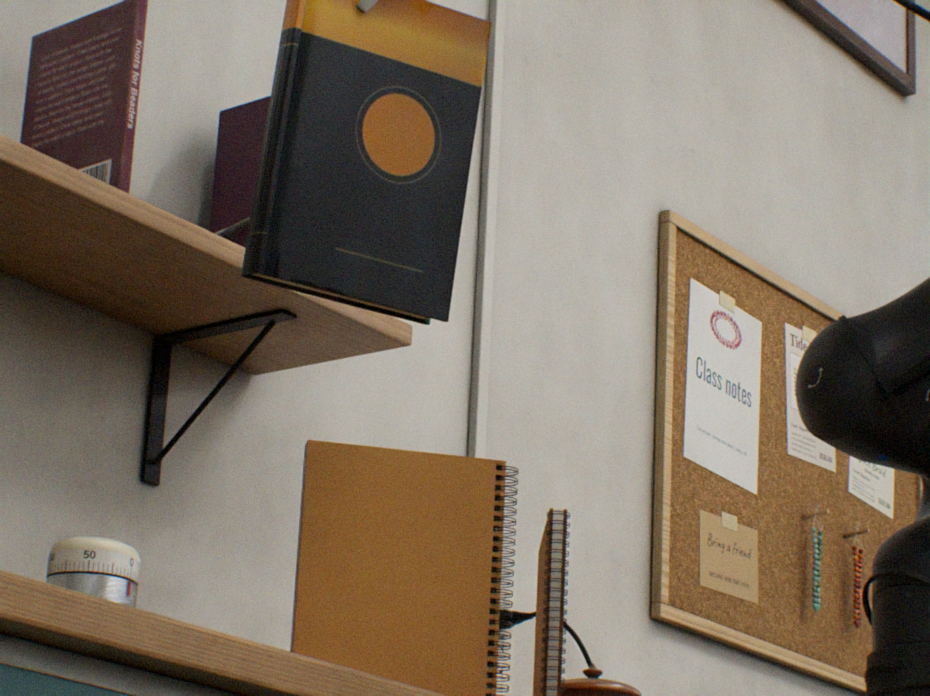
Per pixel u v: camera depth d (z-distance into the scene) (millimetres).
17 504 2206
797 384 1821
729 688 3172
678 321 3187
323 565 1907
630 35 3224
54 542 2236
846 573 3459
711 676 3140
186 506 2387
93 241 2139
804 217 3550
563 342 2979
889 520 3595
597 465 2998
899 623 1770
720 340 3268
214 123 2510
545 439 2914
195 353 2432
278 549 2489
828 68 3690
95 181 2051
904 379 1743
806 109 3609
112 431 2320
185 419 2405
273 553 2481
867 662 1796
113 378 2332
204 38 2518
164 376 2381
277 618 2471
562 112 3058
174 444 2342
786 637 3290
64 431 2268
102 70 2175
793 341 3436
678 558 3096
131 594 1614
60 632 1469
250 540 2456
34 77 2244
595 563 2961
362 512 1927
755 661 3237
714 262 3289
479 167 2890
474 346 2819
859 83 3769
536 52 3031
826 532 3429
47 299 2277
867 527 3534
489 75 2926
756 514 3276
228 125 2468
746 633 3205
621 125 3170
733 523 3219
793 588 3327
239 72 2556
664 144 3253
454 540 1937
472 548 1938
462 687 1902
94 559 1601
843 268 3627
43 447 2243
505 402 2858
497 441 2833
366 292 1765
